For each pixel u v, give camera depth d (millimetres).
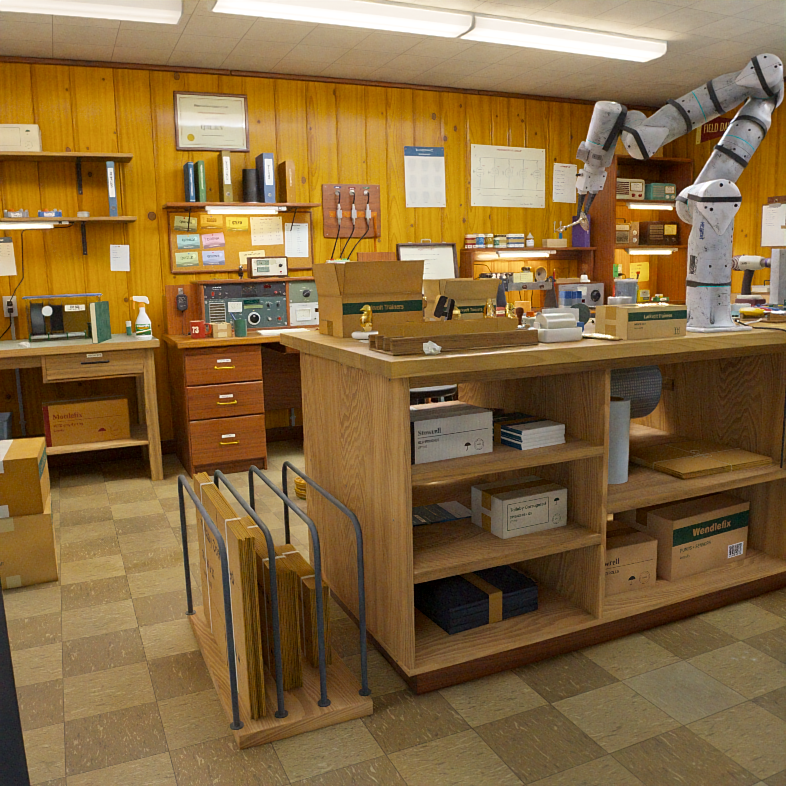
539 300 5537
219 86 4389
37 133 3817
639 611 2132
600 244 5430
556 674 2010
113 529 3239
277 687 1771
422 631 2032
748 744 1677
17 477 2608
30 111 3998
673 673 1991
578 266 5615
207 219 4460
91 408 3936
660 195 5525
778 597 2416
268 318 4385
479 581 2136
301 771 1639
